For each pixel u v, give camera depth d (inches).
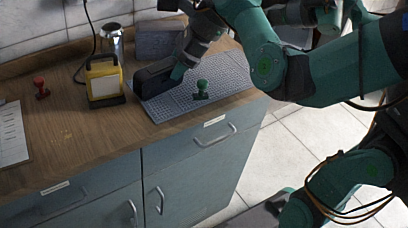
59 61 33.30
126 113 28.99
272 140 76.37
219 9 23.72
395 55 12.74
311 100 17.37
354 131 82.27
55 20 30.34
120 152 26.47
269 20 34.11
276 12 33.33
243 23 22.48
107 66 27.09
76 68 32.75
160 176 34.46
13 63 29.64
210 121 32.69
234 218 52.42
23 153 24.02
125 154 27.12
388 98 20.92
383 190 68.74
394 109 20.54
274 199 55.16
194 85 32.76
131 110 29.34
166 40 33.73
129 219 37.40
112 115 28.59
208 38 27.01
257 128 41.01
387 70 13.42
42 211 26.10
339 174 28.25
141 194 34.76
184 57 27.72
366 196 67.10
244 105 34.70
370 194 67.60
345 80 15.21
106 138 26.63
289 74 17.57
